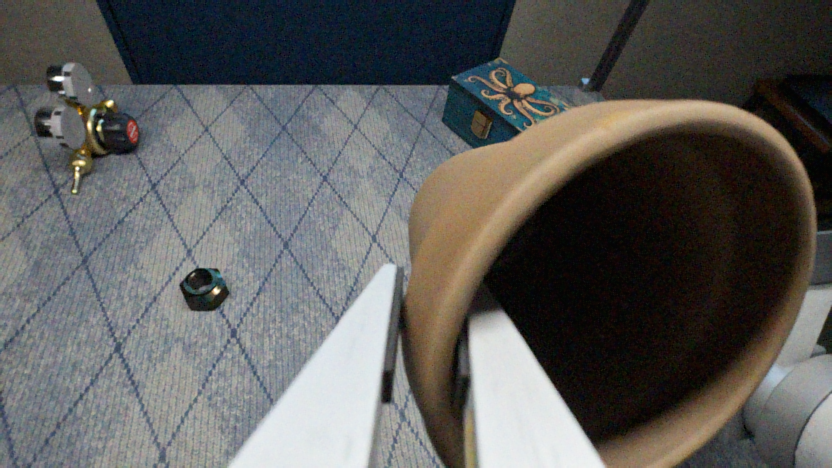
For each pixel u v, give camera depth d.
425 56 1.225
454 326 0.086
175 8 0.996
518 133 0.591
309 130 0.653
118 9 0.974
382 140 0.661
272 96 0.688
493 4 1.139
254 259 0.507
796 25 1.395
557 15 1.201
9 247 0.474
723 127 0.090
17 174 0.533
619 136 0.082
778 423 0.235
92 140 0.533
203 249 0.506
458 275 0.083
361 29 1.124
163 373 0.418
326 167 0.612
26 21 0.956
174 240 0.508
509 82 0.654
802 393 0.231
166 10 0.996
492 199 0.085
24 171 0.537
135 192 0.541
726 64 1.473
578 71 1.373
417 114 0.711
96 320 0.440
